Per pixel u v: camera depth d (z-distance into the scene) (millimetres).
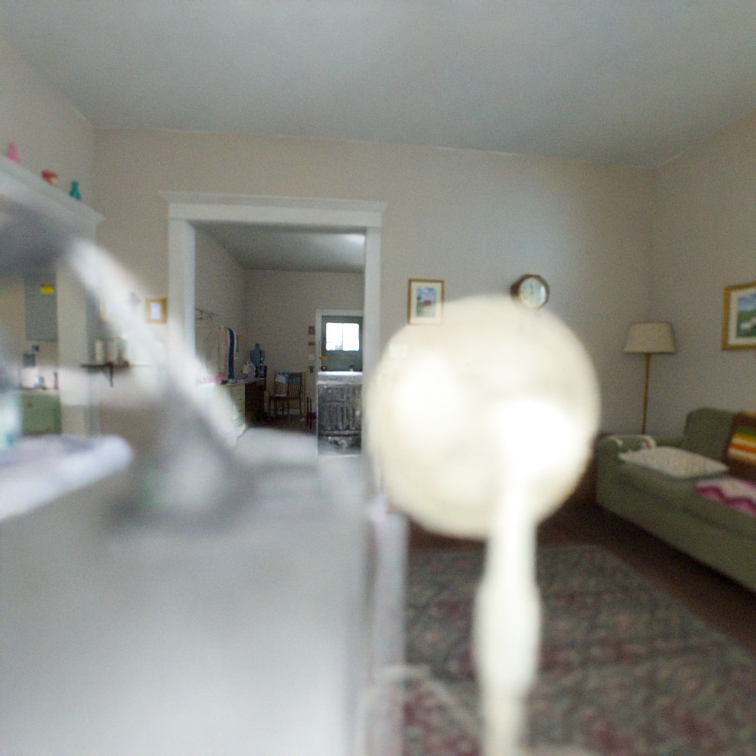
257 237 4763
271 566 321
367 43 1772
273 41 1761
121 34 1699
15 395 833
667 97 2063
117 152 2451
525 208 2768
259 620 253
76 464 742
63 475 691
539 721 999
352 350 6763
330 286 6670
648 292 2914
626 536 2126
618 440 2313
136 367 2365
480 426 537
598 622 1400
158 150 2478
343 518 423
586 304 2865
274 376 6408
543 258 2806
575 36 1691
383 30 1696
